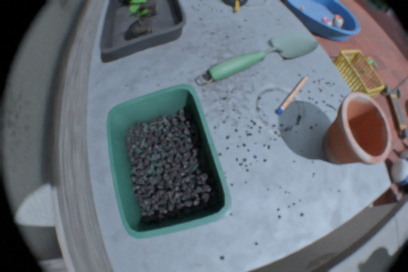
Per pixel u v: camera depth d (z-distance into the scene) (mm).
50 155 192
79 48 312
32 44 190
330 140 263
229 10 431
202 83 345
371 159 193
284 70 359
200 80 328
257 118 321
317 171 289
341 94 344
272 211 269
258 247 250
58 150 208
